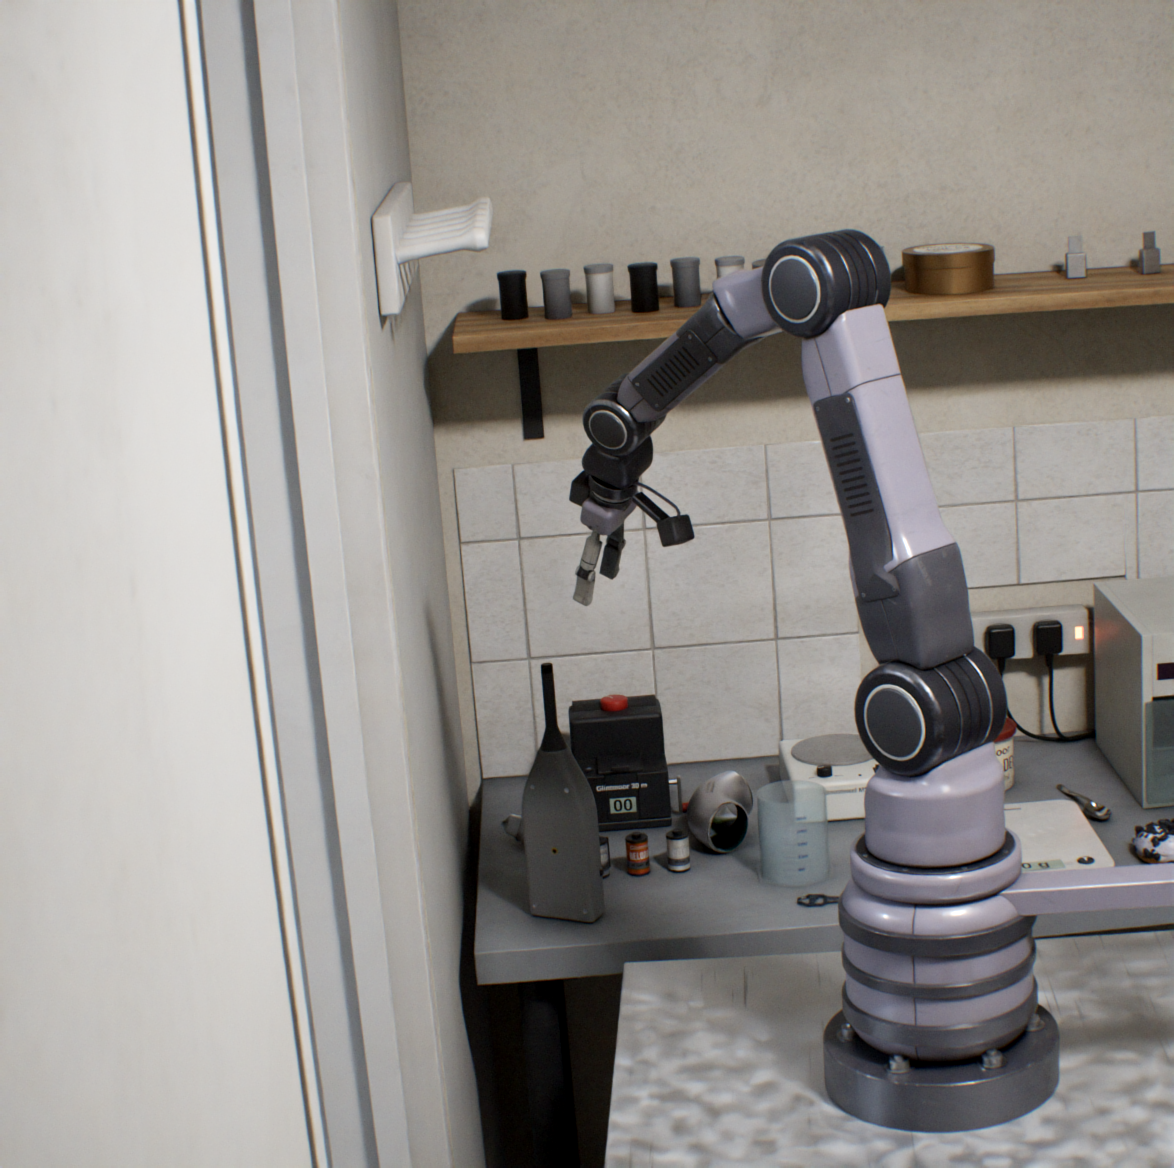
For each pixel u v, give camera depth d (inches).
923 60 107.99
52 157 28.59
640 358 111.07
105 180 32.07
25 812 24.78
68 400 28.69
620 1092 80.09
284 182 72.67
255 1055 39.51
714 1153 75.36
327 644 76.55
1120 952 88.10
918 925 74.70
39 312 27.34
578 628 114.09
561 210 109.12
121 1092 28.31
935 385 111.98
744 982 88.22
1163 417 112.61
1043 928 95.95
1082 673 115.99
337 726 77.28
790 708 115.58
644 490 112.49
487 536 112.74
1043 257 110.60
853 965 77.01
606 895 100.22
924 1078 75.56
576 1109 120.96
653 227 109.51
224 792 38.78
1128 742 107.32
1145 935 89.42
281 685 77.33
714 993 87.46
